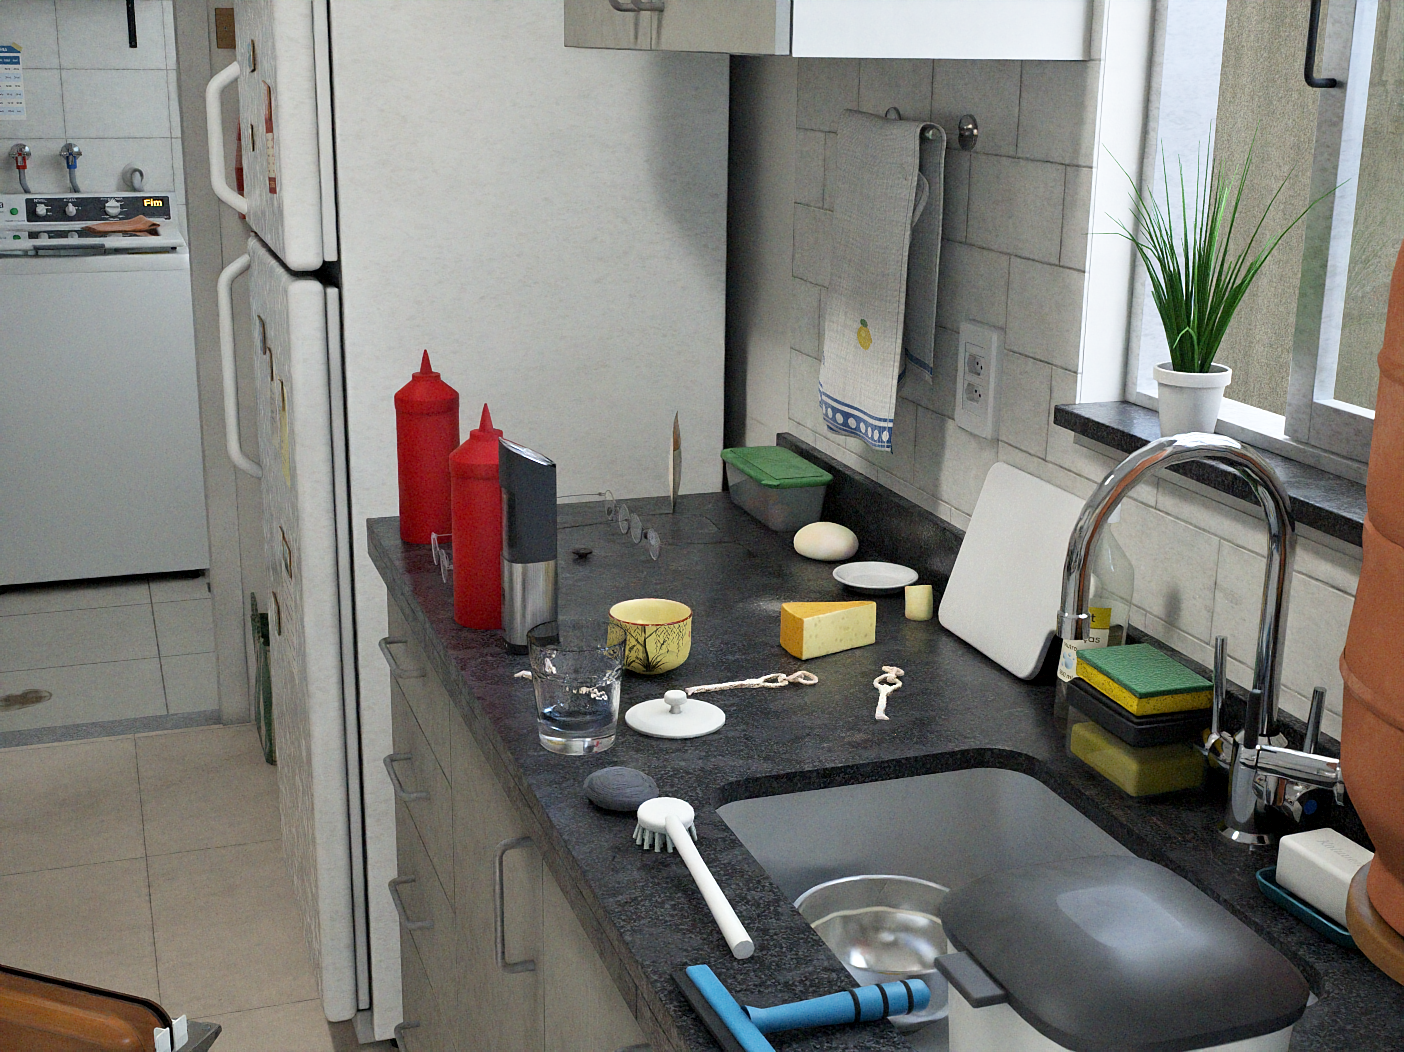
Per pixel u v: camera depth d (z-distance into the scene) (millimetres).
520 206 2391
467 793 1888
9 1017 1446
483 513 1835
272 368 2594
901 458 2122
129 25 5150
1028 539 1784
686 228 2478
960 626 1860
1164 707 1450
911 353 2027
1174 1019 800
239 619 3893
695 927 1253
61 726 3929
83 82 5152
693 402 2552
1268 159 3291
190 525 4926
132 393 4779
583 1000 1461
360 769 2570
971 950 868
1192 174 1684
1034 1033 822
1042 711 1666
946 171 1954
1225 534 1519
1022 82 1783
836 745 1580
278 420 2580
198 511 4923
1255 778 1372
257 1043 2710
